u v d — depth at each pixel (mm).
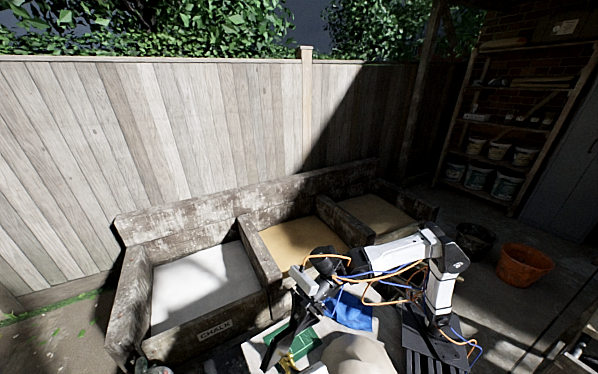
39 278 1589
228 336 1414
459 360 702
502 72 2653
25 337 1481
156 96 1470
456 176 3116
